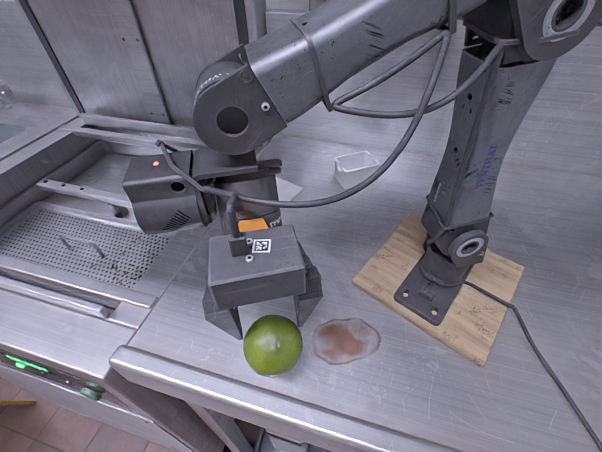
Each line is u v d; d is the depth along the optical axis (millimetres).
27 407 1167
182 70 777
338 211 642
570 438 355
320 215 634
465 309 463
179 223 283
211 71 237
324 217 629
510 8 224
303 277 216
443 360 421
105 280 670
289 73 213
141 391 501
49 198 867
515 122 288
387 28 206
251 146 248
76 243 750
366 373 410
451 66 647
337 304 485
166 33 723
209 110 221
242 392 376
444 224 380
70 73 881
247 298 218
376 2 196
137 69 797
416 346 435
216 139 238
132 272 685
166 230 290
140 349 422
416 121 221
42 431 1110
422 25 210
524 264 536
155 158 280
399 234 576
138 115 917
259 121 235
